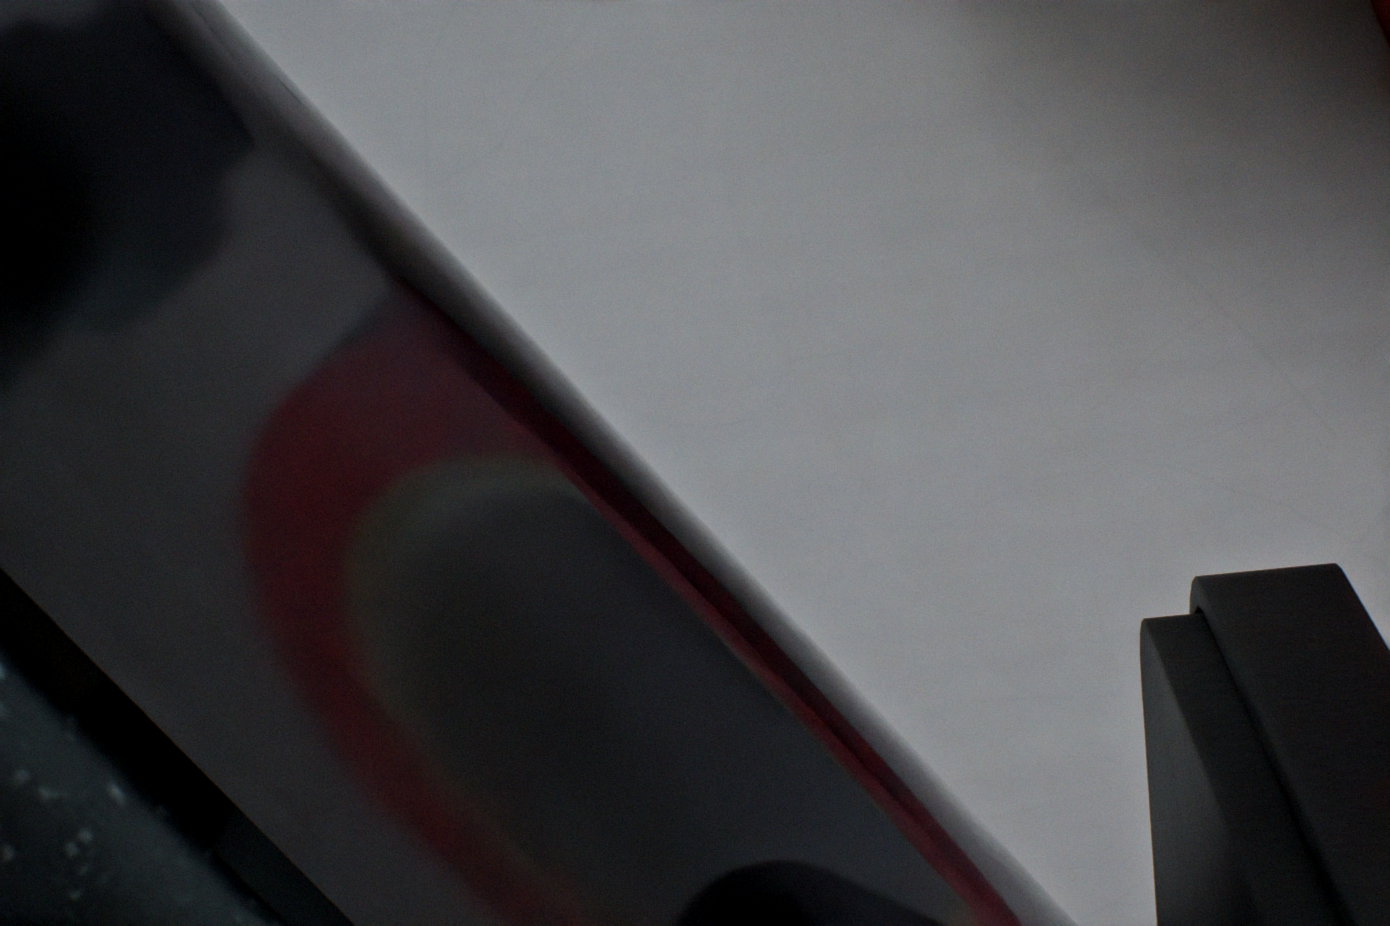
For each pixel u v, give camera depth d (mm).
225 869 103
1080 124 176
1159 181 177
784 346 178
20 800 101
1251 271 178
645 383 178
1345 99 176
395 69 174
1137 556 182
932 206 177
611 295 177
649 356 178
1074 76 175
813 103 175
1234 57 175
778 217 177
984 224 177
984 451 180
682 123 175
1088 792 185
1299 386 180
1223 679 118
